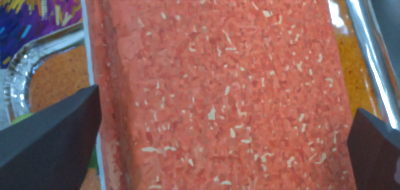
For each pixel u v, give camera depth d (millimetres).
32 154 62
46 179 67
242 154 80
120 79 75
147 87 73
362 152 82
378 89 279
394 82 272
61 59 302
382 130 75
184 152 74
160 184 71
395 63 317
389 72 274
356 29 283
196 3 82
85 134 82
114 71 78
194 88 78
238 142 81
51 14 351
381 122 79
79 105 77
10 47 353
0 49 353
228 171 78
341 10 288
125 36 74
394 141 71
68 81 301
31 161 62
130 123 72
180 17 80
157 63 76
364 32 281
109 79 98
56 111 73
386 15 289
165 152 73
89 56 109
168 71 76
